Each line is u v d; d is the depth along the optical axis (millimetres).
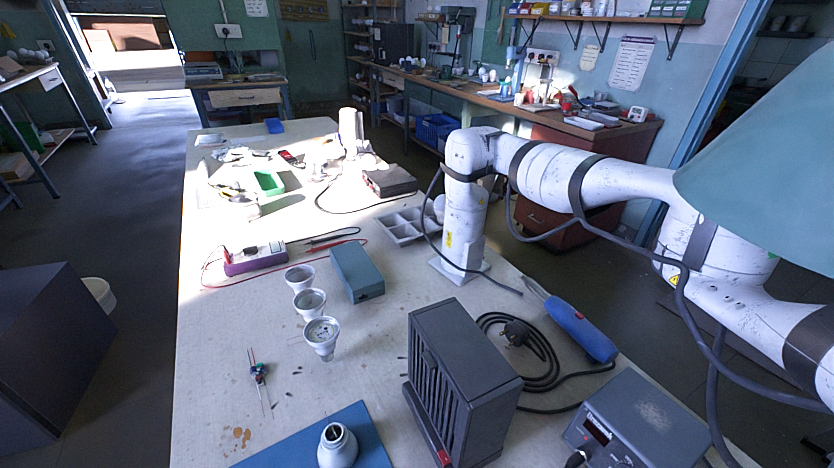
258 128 1730
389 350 610
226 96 2559
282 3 4271
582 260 2110
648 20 1652
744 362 1504
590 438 448
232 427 491
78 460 1108
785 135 143
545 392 550
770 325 219
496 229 2391
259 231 926
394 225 961
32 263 1938
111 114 4619
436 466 456
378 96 4287
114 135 3880
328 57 4860
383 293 727
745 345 1577
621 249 2224
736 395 1369
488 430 388
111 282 1823
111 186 2788
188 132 1642
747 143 158
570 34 2156
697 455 397
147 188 2775
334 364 583
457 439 385
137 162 3230
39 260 1962
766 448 1200
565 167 432
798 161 136
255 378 545
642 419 432
